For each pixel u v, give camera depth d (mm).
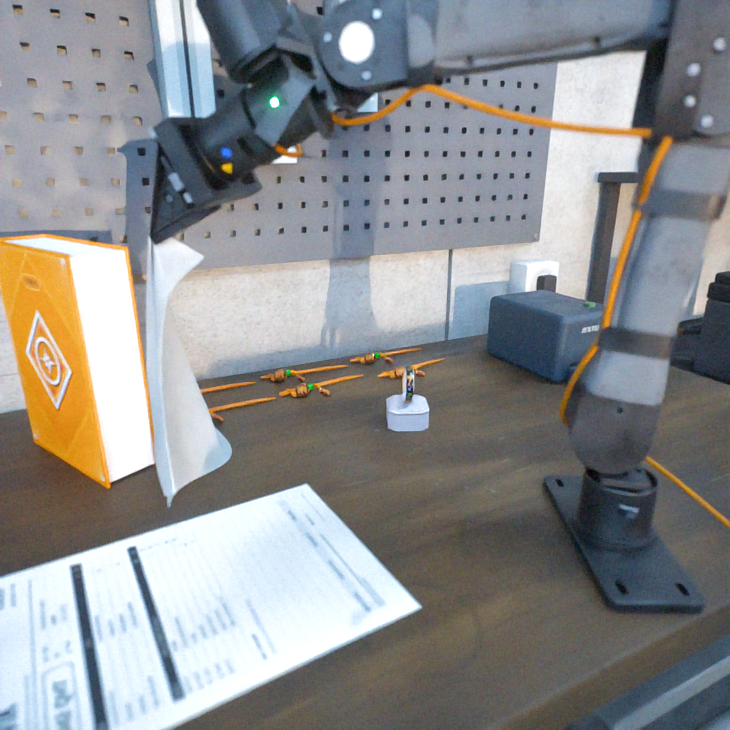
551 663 396
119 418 606
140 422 627
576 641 414
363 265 992
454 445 699
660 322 431
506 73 985
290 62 445
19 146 704
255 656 400
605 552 492
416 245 1006
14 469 649
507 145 1030
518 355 951
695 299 1456
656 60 424
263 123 454
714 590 464
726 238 1438
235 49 442
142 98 748
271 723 355
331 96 436
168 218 539
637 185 431
